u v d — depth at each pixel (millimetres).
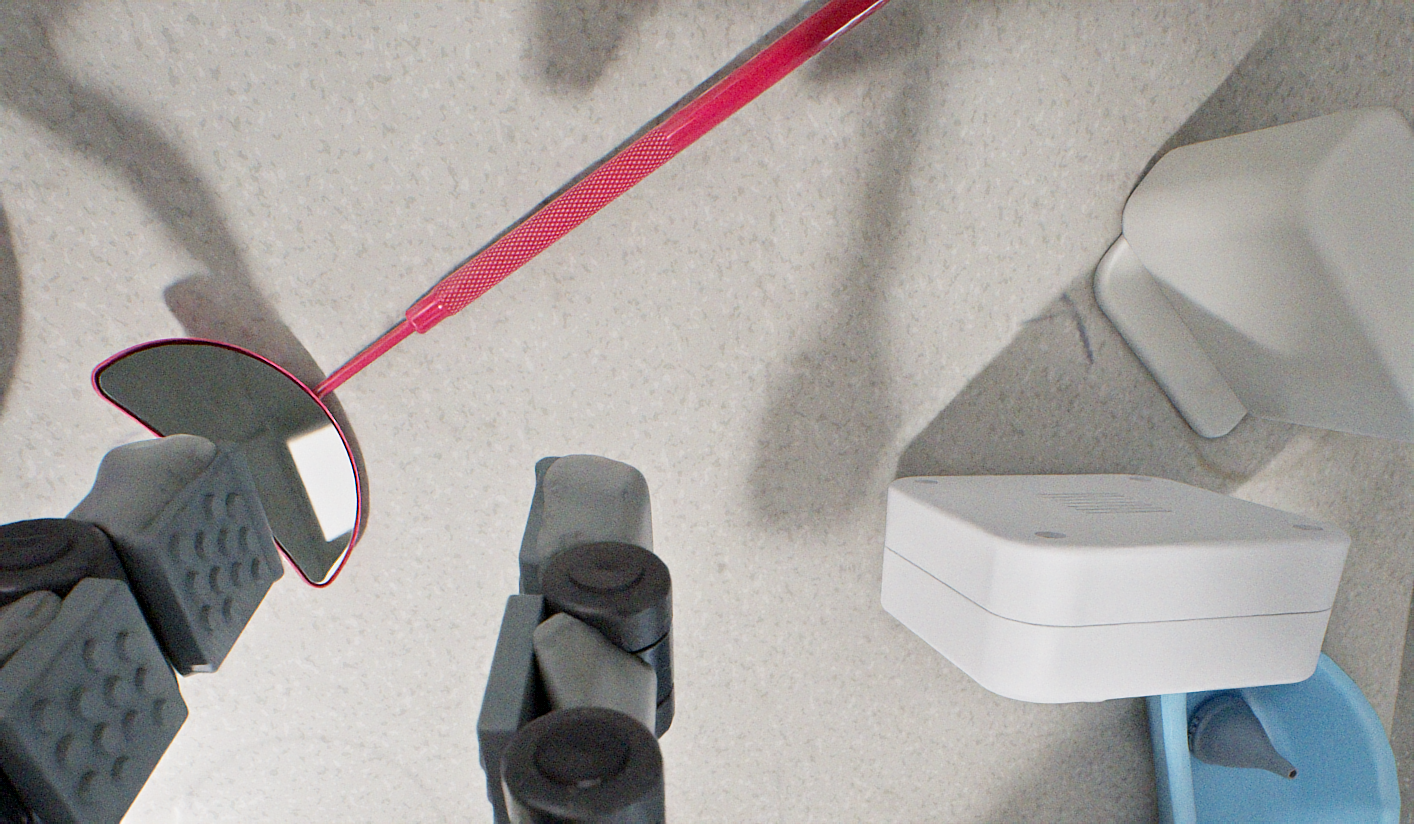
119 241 178
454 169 188
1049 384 242
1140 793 312
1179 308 235
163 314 185
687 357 215
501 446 212
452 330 200
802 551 243
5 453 187
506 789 75
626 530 103
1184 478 265
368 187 185
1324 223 176
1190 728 299
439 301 192
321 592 215
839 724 269
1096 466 256
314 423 195
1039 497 219
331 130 180
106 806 89
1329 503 283
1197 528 194
